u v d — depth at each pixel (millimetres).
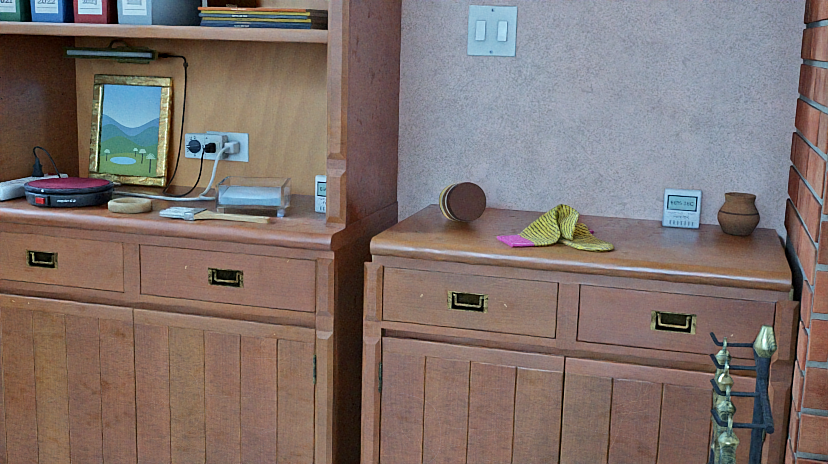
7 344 2336
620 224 2249
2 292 2345
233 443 2212
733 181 2255
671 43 2241
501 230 2139
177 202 2378
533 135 2363
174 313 2198
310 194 2538
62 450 2344
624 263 1883
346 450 2242
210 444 2229
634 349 1926
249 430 2195
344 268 2134
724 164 2254
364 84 2178
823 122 1682
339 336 2137
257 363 2161
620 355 1962
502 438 2034
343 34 2035
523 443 2023
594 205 2351
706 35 2218
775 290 1822
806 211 1829
